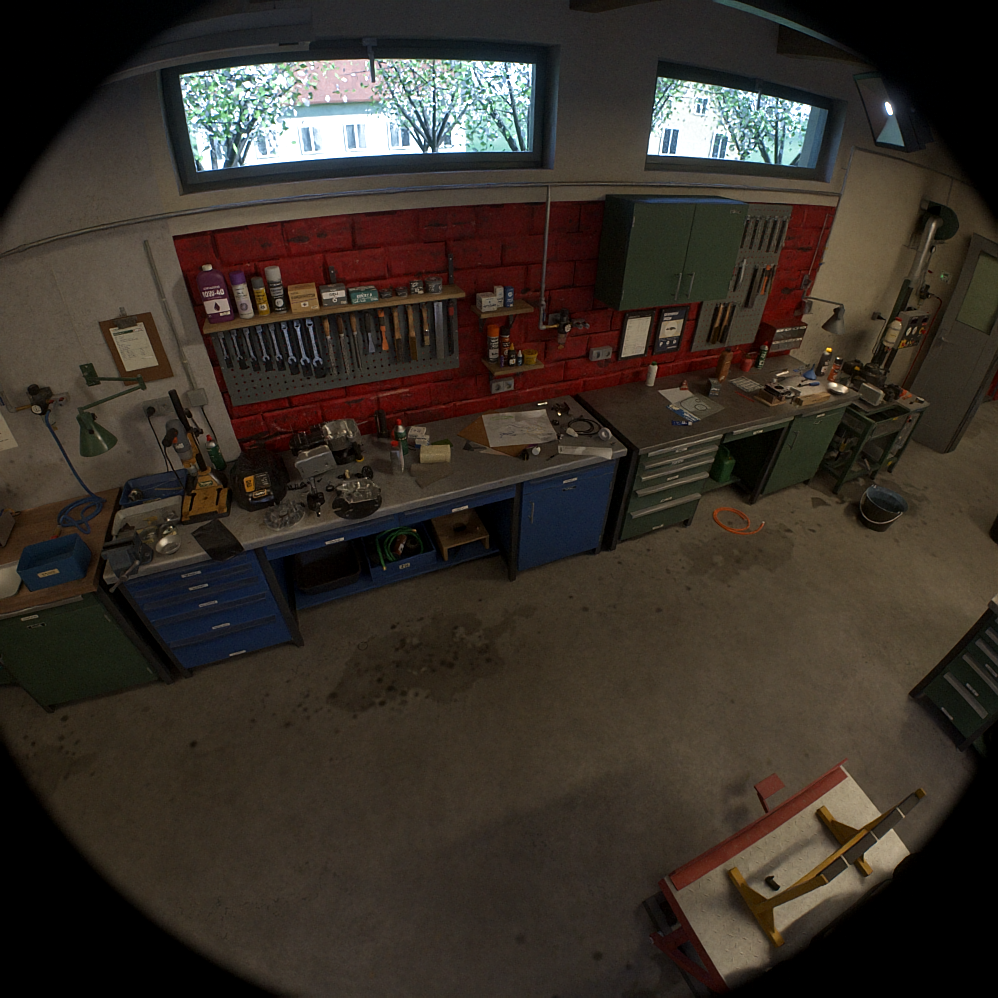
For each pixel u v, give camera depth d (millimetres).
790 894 1004
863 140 2852
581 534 3018
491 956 1613
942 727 2247
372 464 2546
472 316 2620
